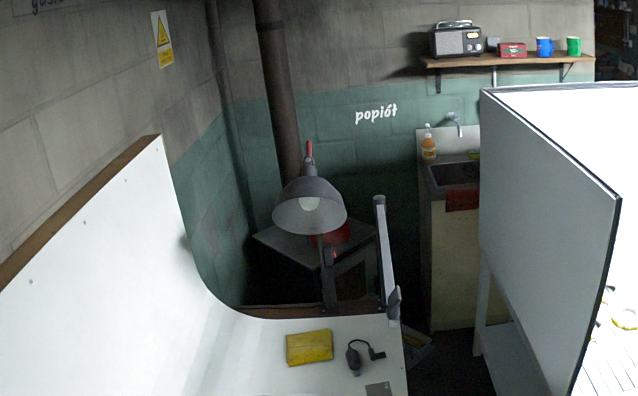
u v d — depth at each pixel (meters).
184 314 1.378
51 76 0.921
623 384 1.074
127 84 1.304
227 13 2.289
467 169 2.407
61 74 0.962
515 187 1.431
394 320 0.939
